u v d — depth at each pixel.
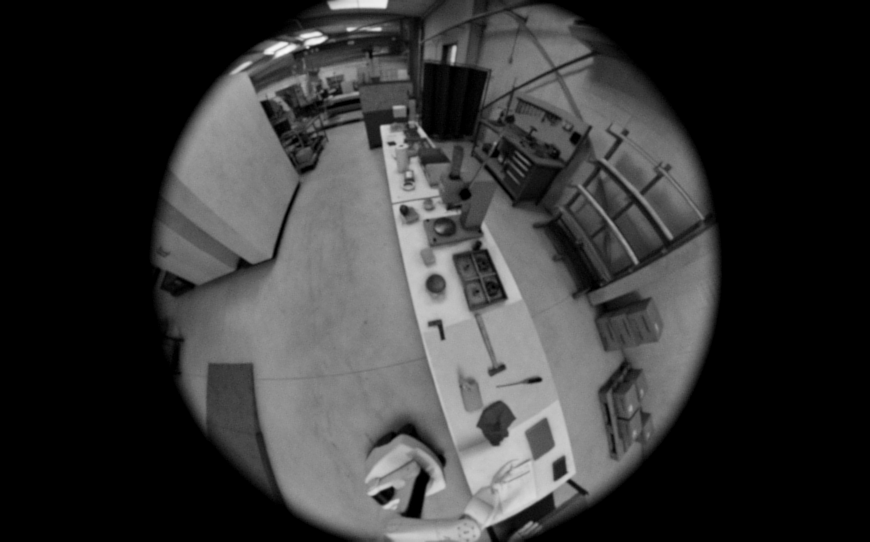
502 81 2.194
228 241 1.044
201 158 0.480
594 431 0.917
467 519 0.166
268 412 0.869
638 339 0.963
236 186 0.978
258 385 0.979
